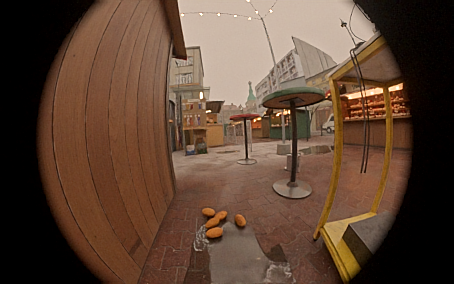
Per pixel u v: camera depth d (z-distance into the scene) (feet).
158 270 0.896
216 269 1.078
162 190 2.641
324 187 2.888
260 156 8.996
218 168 6.710
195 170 6.480
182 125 11.177
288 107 4.292
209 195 3.624
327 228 1.068
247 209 2.720
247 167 6.506
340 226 0.967
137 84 1.698
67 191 0.341
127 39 1.058
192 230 1.995
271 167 6.023
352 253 0.446
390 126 0.649
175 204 3.009
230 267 1.110
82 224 0.370
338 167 1.103
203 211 2.553
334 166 1.163
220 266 1.136
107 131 1.007
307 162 5.877
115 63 0.978
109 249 0.522
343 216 1.423
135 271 0.661
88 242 0.338
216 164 7.634
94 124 0.780
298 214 2.101
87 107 0.656
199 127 10.817
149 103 2.303
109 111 1.034
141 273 0.737
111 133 1.087
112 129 1.109
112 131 1.108
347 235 0.682
